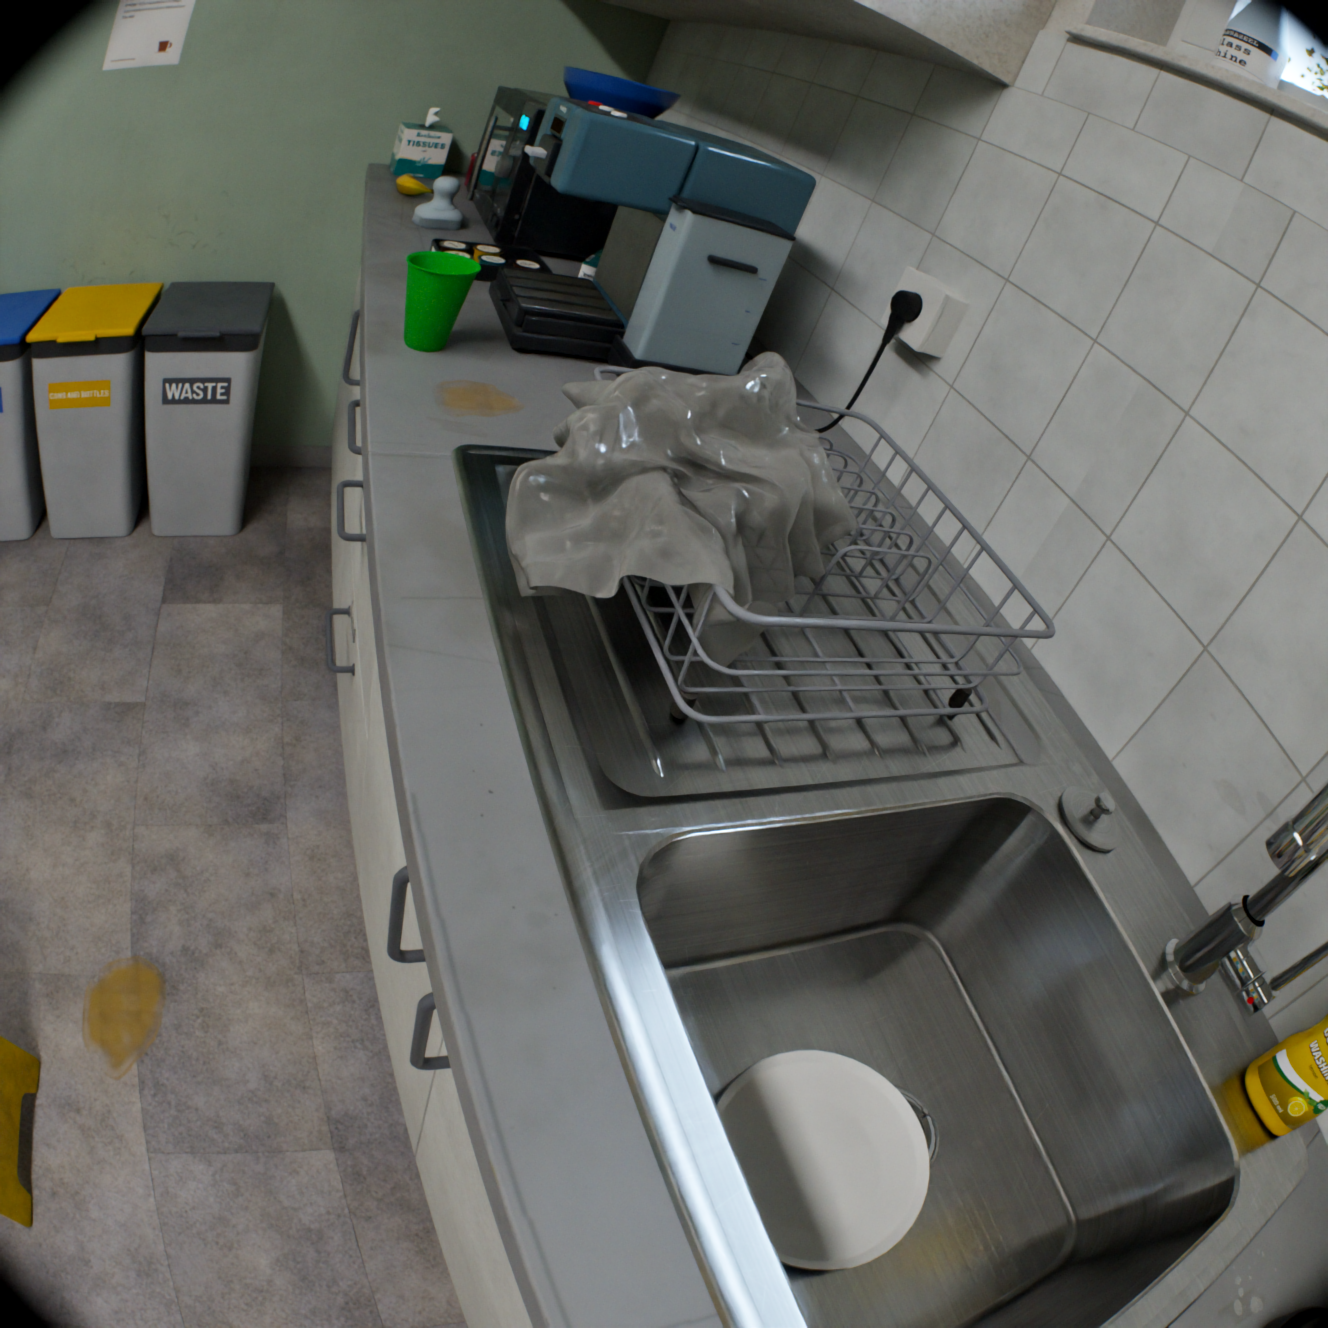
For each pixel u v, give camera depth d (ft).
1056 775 2.149
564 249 4.086
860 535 2.799
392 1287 2.835
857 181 3.253
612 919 1.398
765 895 1.896
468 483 2.199
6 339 3.871
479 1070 1.125
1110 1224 1.576
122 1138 2.783
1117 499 2.262
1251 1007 1.496
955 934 2.268
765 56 3.831
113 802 4.070
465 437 2.400
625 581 2.002
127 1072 3.045
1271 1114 1.401
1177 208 1.864
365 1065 3.657
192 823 4.224
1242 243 1.688
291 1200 2.972
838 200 3.391
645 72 5.297
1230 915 1.586
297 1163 3.127
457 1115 1.939
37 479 5.088
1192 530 2.022
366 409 2.362
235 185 4.828
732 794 1.719
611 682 1.859
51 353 4.169
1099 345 2.252
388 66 4.582
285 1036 3.591
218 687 4.980
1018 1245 1.624
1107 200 2.102
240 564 5.856
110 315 4.437
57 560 5.133
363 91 4.672
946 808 1.936
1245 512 1.850
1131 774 2.241
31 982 3.082
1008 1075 2.021
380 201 4.276
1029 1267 1.575
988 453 2.746
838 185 3.379
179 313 4.701
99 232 4.522
